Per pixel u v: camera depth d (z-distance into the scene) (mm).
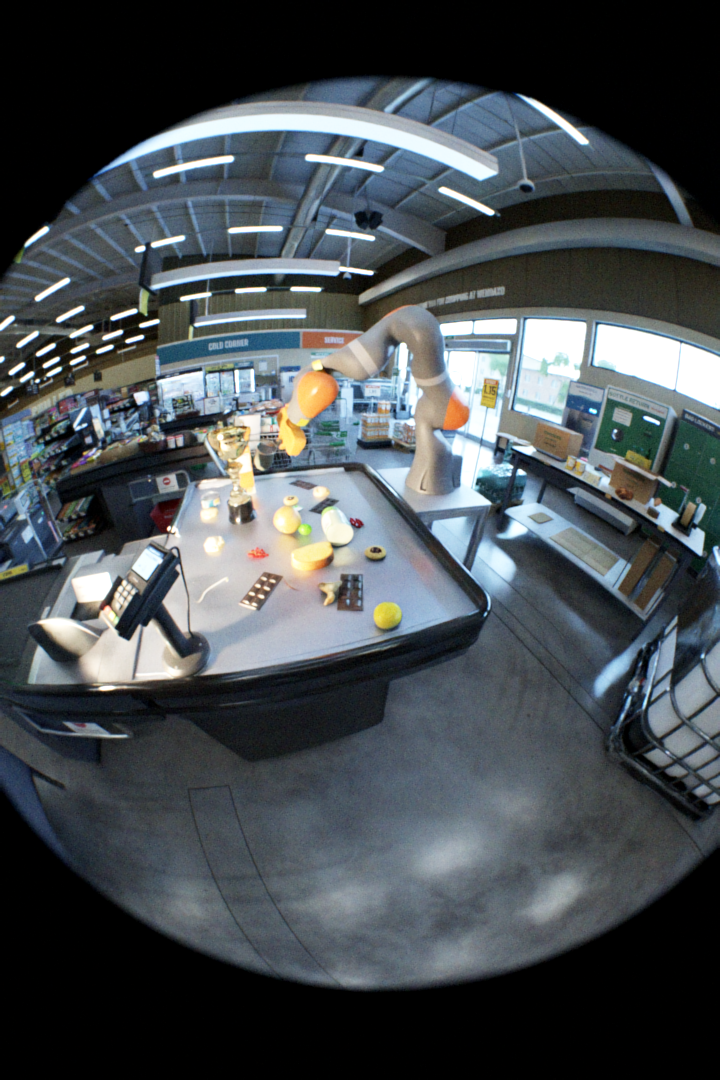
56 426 1361
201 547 787
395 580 733
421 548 888
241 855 462
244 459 1039
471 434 6233
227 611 589
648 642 1281
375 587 706
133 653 421
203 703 431
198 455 1869
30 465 1186
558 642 1504
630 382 2613
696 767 330
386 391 8677
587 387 2972
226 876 343
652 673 887
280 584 687
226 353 8158
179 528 854
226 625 554
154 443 1600
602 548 2088
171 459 1773
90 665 350
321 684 519
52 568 537
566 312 3062
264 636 546
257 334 8281
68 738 405
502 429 5291
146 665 417
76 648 344
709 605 628
